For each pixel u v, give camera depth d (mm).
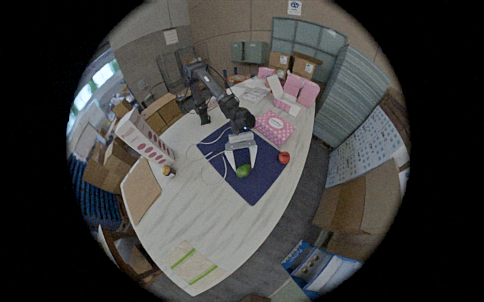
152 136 341
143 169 450
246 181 433
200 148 542
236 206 372
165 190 397
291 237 767
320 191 1069
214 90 314
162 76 1890
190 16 904
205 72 302
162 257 163
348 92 616
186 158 509
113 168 679
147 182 403
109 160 594
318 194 1050
